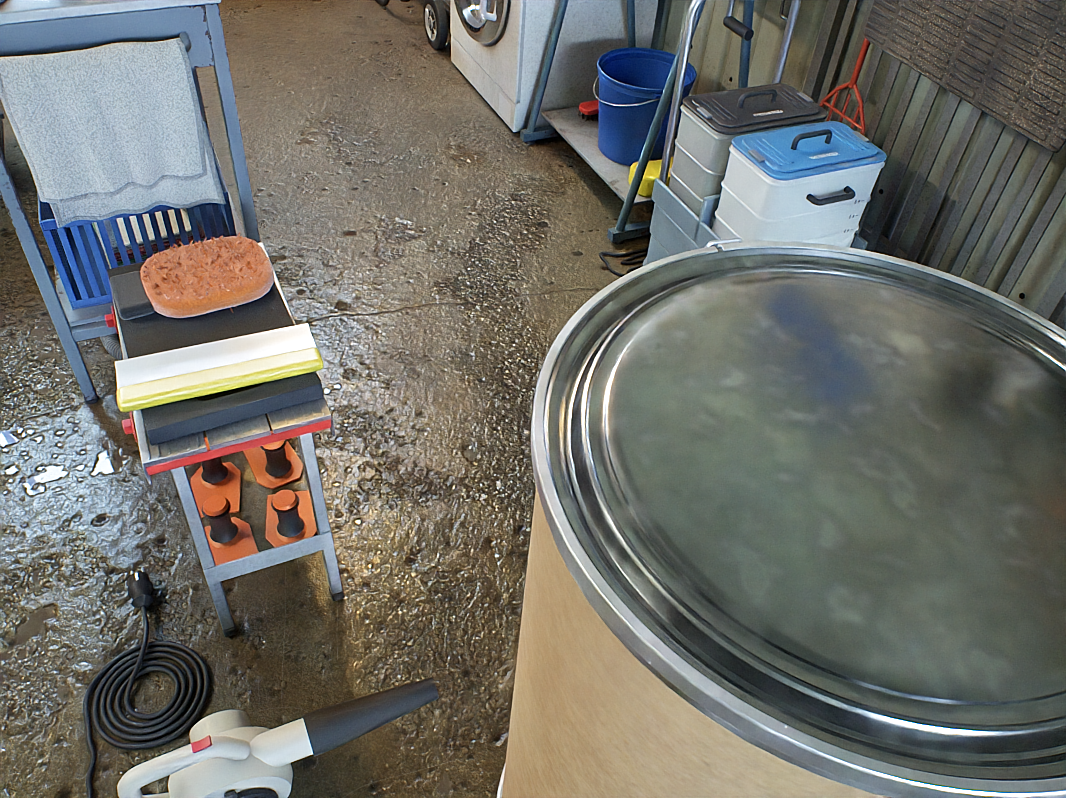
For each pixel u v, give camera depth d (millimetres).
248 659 1494
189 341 1368
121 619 1532
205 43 1505
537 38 2702
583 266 2400
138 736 1375
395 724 1432
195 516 1354
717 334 797
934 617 592
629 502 647
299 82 3093
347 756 1387
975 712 546
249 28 3409
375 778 1365
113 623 1525
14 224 1568
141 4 1414
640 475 666
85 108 1409
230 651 1503
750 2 2125
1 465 1759
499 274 2346
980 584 614
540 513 722
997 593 609
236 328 1398
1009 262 1903
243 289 1413
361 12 3600
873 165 1782
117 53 1392
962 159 1952
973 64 1583
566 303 2276
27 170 2561
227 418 1281
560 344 768
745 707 533
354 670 1495
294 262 2322
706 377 753
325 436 1881
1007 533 650
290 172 2649
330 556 1521
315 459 1396
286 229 2430
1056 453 715
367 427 1907
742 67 2257
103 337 2009
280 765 1237
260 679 1470
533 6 2624
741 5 2487
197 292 1384
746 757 574
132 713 1401
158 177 1549
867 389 756
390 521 1729
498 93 2932
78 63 1371
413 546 1690
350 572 1637
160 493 1737
